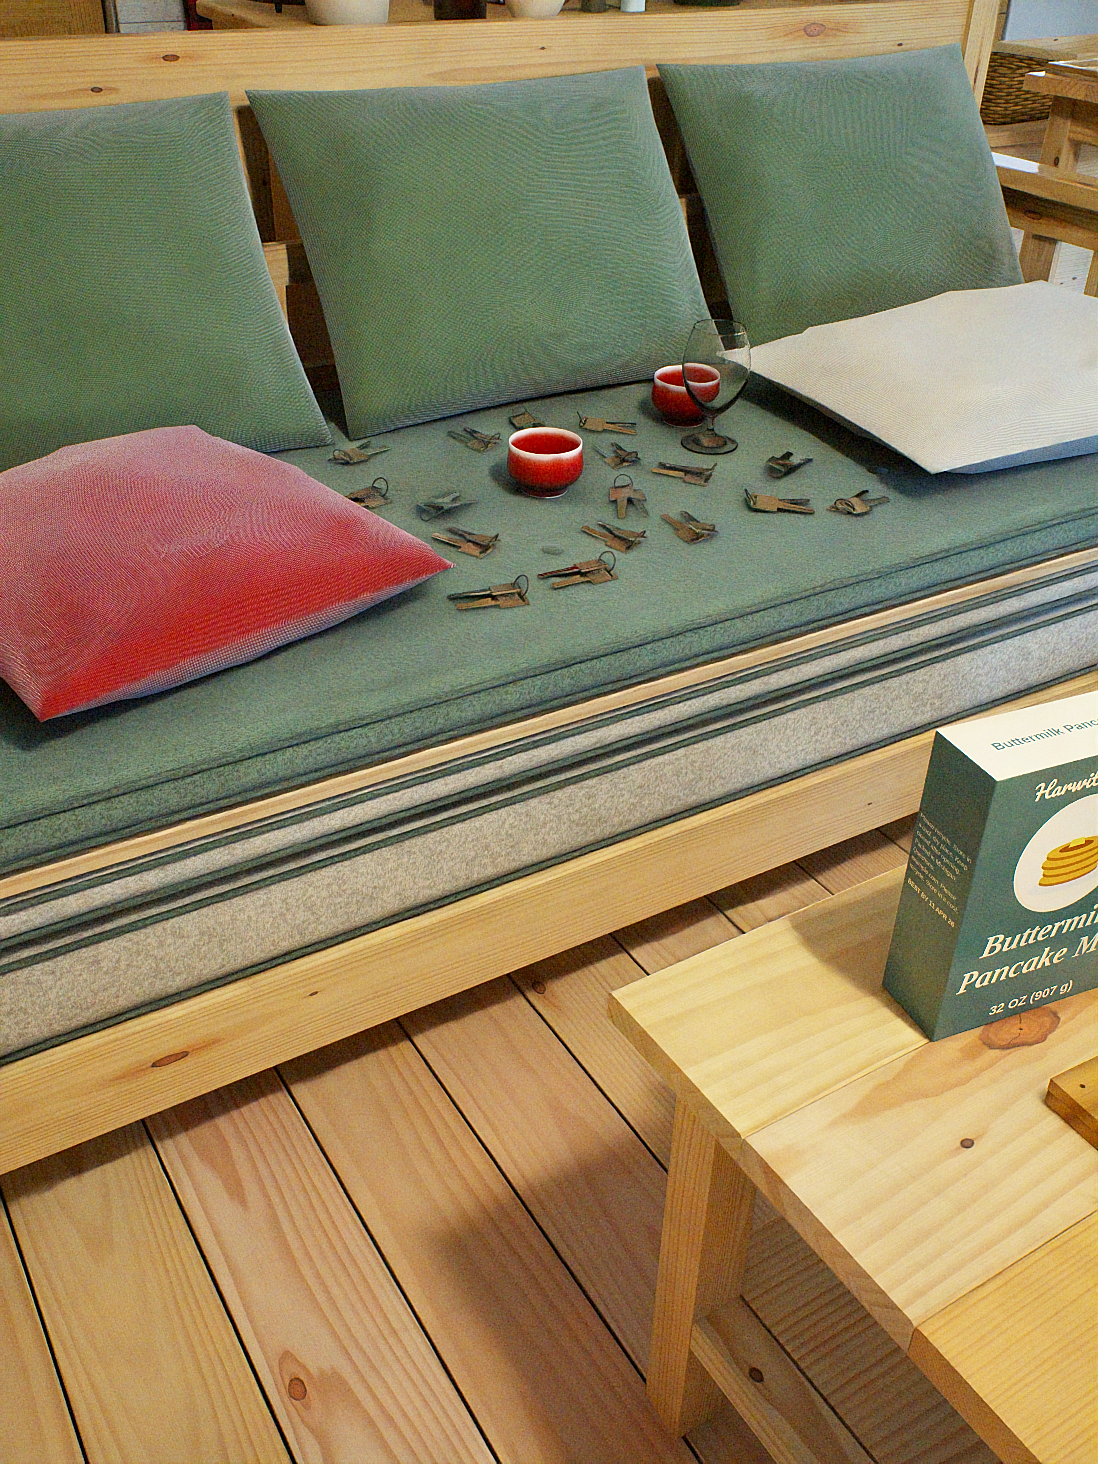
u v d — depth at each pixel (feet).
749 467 5.207
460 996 4.878
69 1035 3.754
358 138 5.271
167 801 3.540
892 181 6.296
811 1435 3.082
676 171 6.619
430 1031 4.734
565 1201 4.167
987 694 5.258
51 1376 3.673
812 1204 2.484
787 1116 2.656
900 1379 3.196
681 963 2.998
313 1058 4.619
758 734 4.661
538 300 5.510
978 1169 2.559
